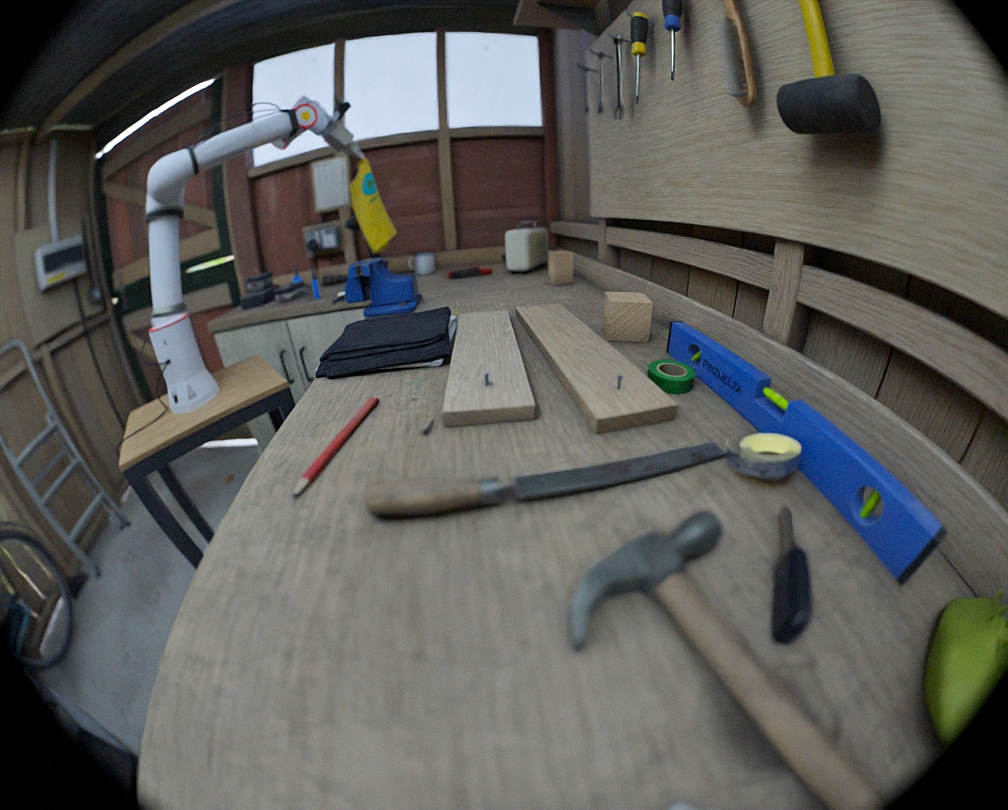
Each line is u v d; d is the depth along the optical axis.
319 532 0.220
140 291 1.147
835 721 0.054
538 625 0.162
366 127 1.164
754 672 0.096
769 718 0.071
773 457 0.229
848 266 0.261
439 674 0.133
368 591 0.179
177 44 0.478
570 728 0.104
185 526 1.063
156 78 0.613
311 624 0.151
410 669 0.134
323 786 0.058
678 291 0.646
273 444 0.320
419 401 0.401
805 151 0.233
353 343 0.514
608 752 0.088
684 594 0.150
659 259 0.697
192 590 0.145
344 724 0.097
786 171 0.270
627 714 0.106
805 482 0.230
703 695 0.106
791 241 0.305
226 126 0.924
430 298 0.889
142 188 0.927
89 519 0.755
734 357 0.357
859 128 0.135
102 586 0.554
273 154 1.119
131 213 0.959
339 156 1.136
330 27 0.843
